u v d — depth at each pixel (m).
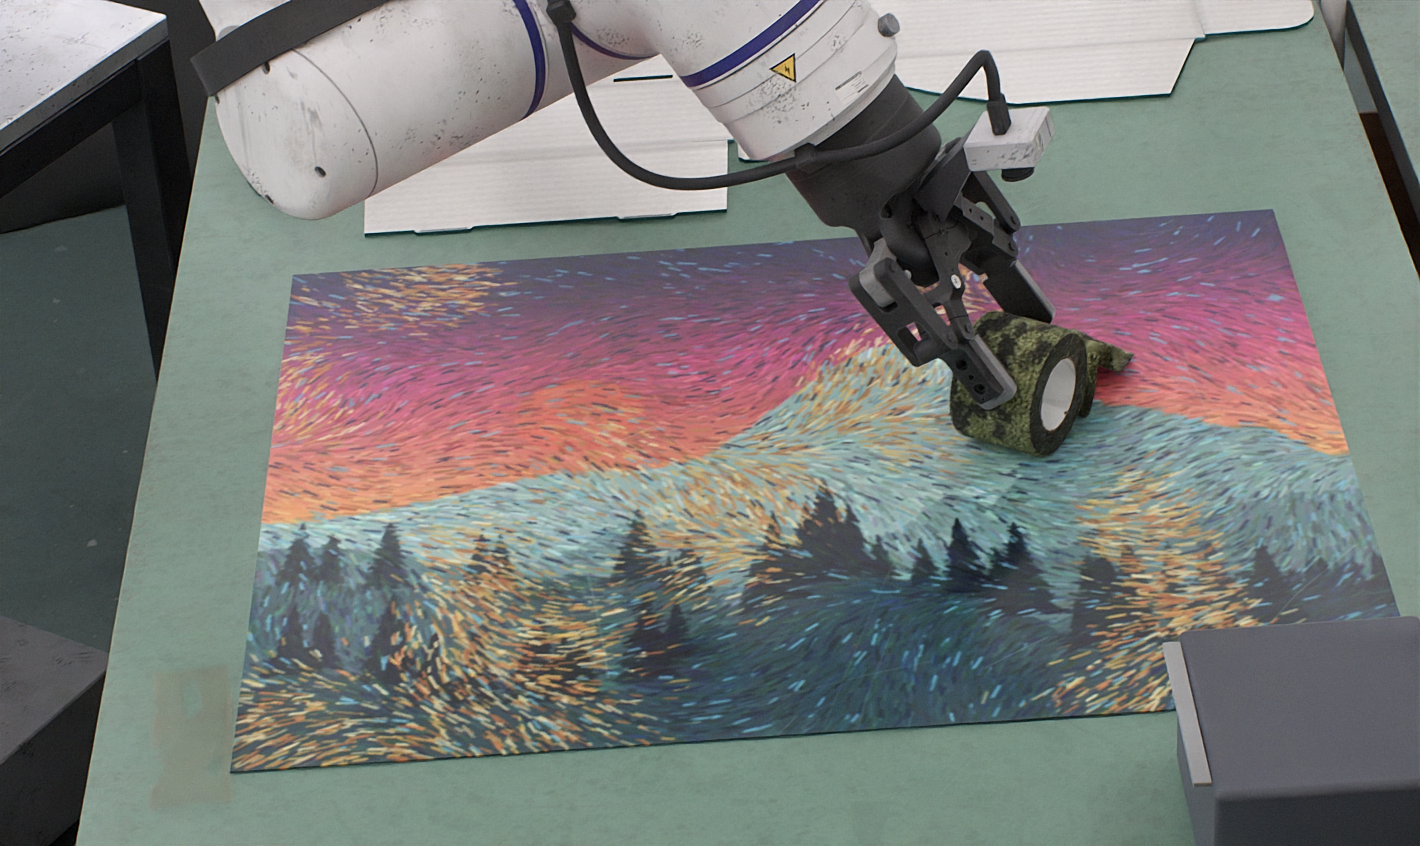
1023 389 1.870
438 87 1.815
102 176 3.745
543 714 1.754
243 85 1.807
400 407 1.986
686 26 1.798
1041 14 2.319
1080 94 2.229
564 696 1.764
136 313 3.593
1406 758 1.573
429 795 1.710
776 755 1.720
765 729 1.734
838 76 1.807
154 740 1.757
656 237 2.123
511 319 2.054
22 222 3.737
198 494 1.930
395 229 2.143
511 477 1.923
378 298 2.082
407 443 1.956
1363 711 1.602
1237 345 1.988
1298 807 1.564
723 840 1.671
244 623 1.832
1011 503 1.876
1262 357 1.976
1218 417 1.931
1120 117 2.209
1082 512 1.866
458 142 1.847
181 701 1.782
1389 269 2.046
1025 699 1.741
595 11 1.833
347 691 1.778
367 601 1.839
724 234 2.121
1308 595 1.796
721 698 1.756
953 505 1.878
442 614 1.826
